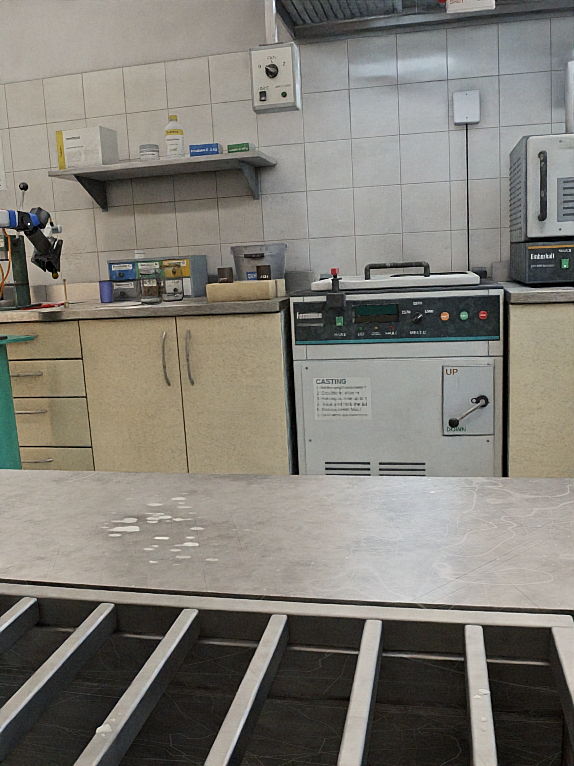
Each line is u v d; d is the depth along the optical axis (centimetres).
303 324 234.8
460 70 269.0
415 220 283.7
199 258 289.6
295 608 23.1
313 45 278.8
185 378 243.9
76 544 29.3
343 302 226.5
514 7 256.3
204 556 27.5
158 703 25.5
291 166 290.2
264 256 267.7
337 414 238.3
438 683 21.9
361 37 274.4
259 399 239.5
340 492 34.1
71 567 27.0
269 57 215.4
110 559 27.6
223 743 16.7
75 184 312.1
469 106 265.7
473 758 15.7
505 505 31.1
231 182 296.8
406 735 23.6
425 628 21.9
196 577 25.6
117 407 251.8
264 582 25.0
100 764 16.3
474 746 16.1
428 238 284.0
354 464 240.5
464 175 276.3
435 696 22.1
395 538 28.2
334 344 234.3
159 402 247.8
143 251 288.7
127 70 297.0
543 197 214.9
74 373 252.9
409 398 232.0
